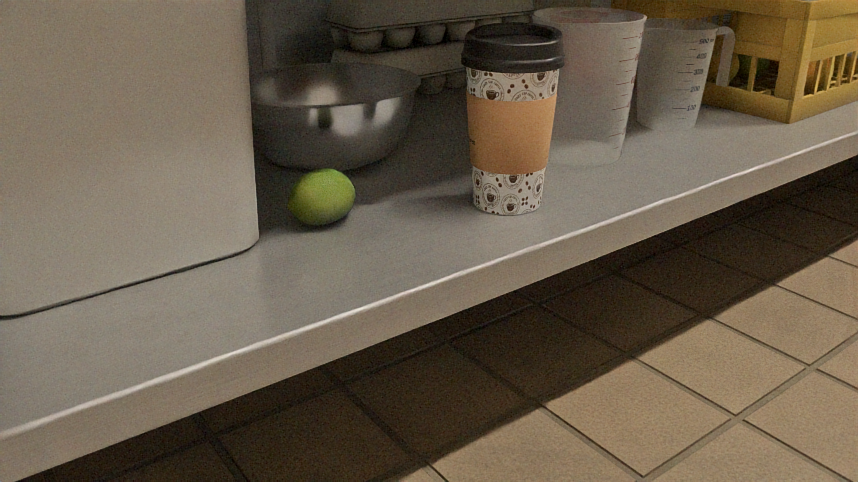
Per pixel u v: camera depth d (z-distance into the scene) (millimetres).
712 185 735
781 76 913
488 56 599
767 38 916
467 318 966
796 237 1184
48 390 431
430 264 577
